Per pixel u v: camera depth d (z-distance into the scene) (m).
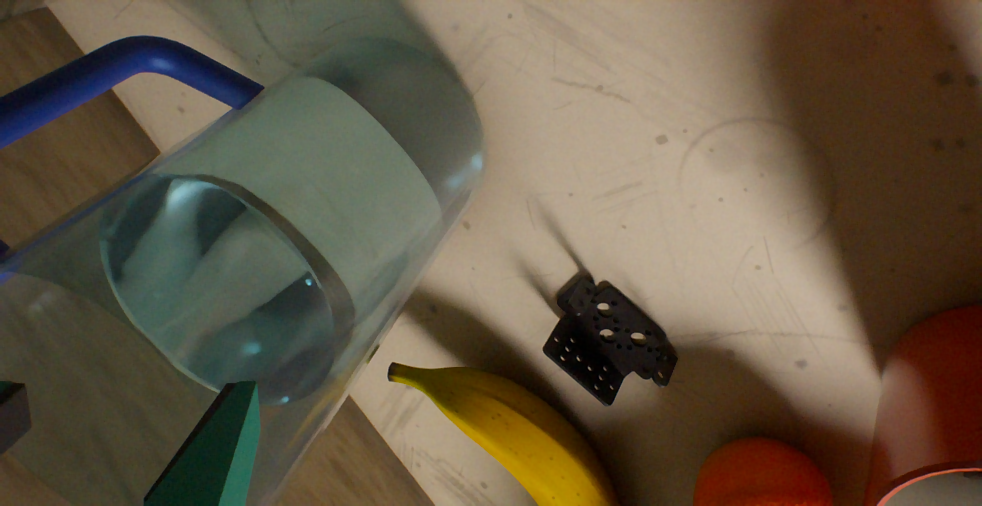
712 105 0.374
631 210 0.413
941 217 0.362
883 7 0.331
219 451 0.115
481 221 0.448
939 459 0.309
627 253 0.426
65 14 0.480
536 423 0.468
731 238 0.402
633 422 0.478
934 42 0.331
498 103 0.411
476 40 0.399
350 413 0.565
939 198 0.359
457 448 0.540
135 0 0.458
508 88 0.405
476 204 0.444
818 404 0.429
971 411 0.321
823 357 0.415
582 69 0.387
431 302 0.488
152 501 0.103
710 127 0.379
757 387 0.437
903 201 0.365
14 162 0.456
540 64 0.393
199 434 0.119
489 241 0.453
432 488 0.568
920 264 0.375
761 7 0.347
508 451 0.468
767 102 0.365
